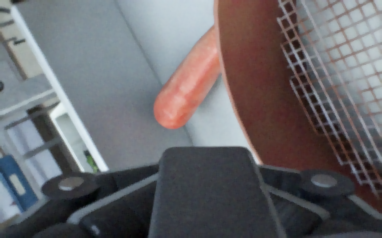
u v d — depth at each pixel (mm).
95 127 378
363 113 240
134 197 93
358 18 214
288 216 87
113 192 102
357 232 70
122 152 387
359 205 94
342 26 224
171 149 58
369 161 231
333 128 239
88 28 392
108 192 102
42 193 99
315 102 259
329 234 71
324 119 258
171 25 354
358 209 92
